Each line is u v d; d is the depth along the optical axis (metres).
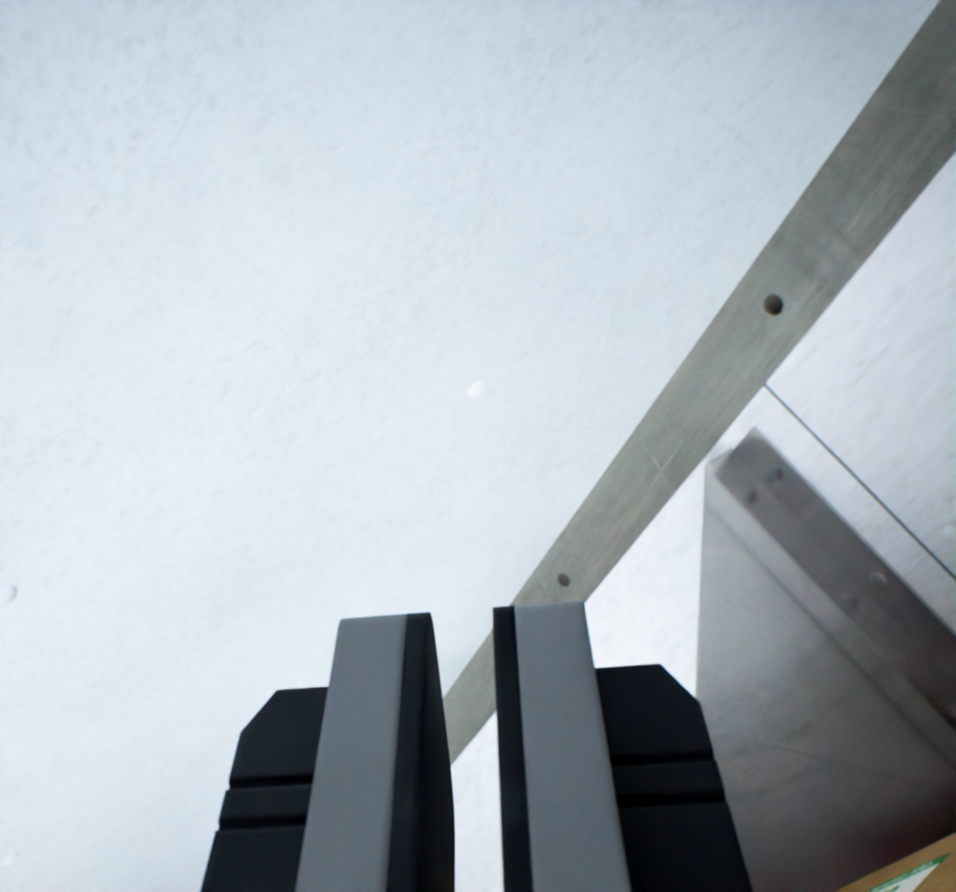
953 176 0.647
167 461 0.550
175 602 0.691
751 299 0.778
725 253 0.727
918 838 0.739
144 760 0.905
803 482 0.816
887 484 0.772
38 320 0.414
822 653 0.787
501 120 0.481
